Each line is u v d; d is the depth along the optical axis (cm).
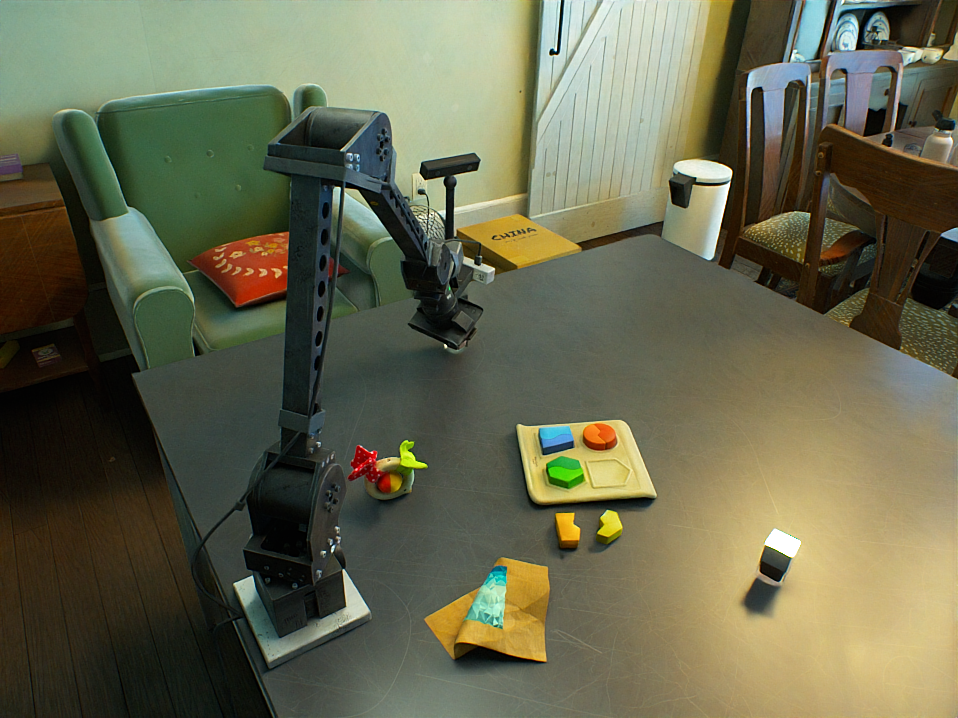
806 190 286.7
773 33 322.3
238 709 148.0
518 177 325.6
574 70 304.4
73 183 229.2
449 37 275.8
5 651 157.9
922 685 79.3
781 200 352.2
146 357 177.2
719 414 121.6
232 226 234.4
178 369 129.9
